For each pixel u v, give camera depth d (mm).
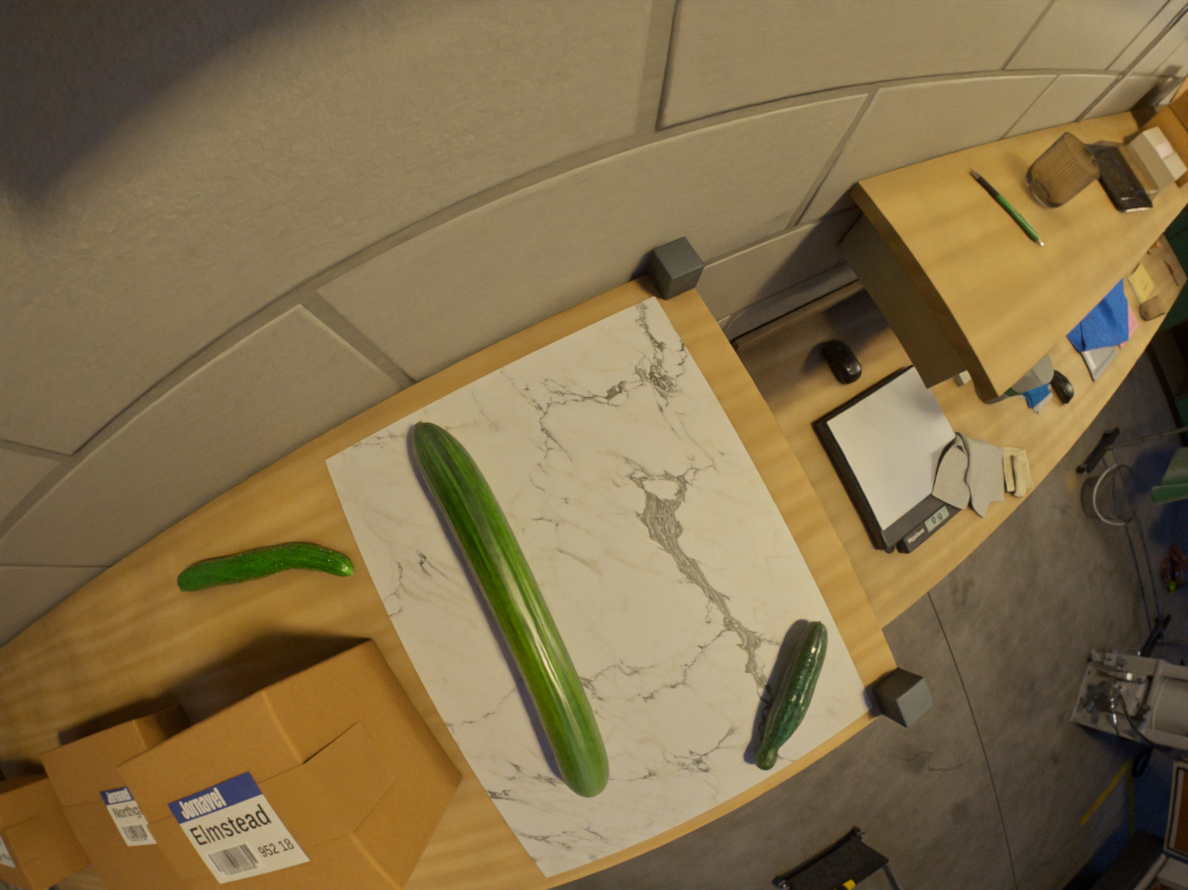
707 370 411
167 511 359
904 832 1437
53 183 92
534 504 386
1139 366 1927
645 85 216
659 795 333
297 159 161
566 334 418
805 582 371
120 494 286
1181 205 487
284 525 382
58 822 247
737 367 412
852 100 291
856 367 900
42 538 251
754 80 237
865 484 839
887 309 583
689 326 420
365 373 357
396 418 403
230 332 230
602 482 390
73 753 255
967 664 1606
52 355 148
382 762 260
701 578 373
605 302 425
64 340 148
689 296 426
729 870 1440
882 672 354
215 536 379
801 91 261
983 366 389
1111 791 1339
